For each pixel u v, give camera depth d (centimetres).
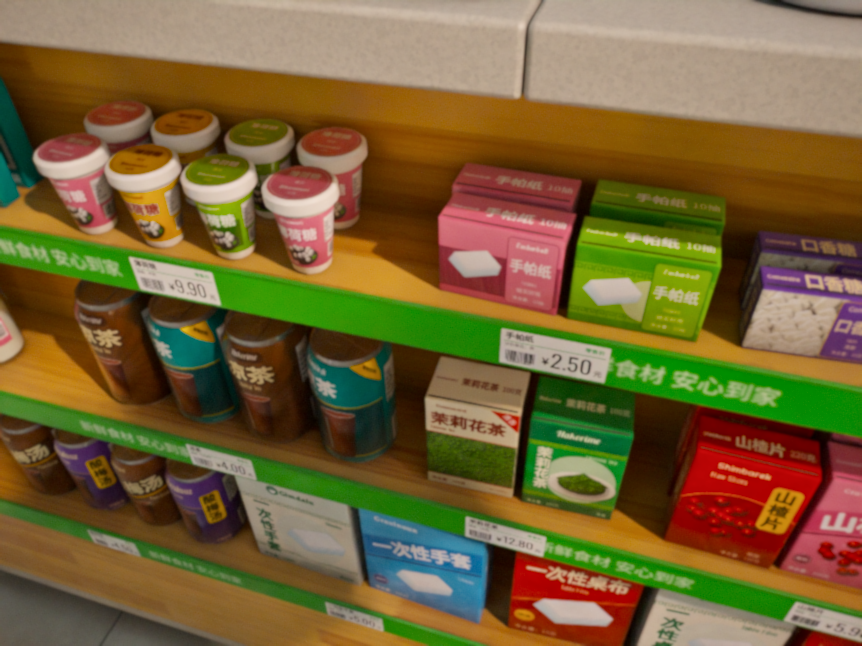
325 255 45.4
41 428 77.1
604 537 53.9
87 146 47.0
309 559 74.7
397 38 31.3
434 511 55.5
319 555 73.3
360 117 48.3
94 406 65.1
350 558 71.3
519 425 51.0
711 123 41.4
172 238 48.3
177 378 58.5
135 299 58.0
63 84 54.4
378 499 56.9
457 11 30.4
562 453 51.2
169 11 33.9
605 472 51.3
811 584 50.8
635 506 55.9
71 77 53.7
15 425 77.0
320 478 57.5
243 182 43.5
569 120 44.0
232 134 47.9
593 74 29.7
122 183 44.2
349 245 48.7
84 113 55.7
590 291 40.6
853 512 45.6
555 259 40.0
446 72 31.7
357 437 56.2
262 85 49.1
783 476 45.2
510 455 53.2
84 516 82.0
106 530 79.2
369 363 52.1
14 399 64.8
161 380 63.2
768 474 45.5
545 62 30.0
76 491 84.6
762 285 37.6
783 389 37.5
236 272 44.8
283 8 32.1
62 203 53.6
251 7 32.5
